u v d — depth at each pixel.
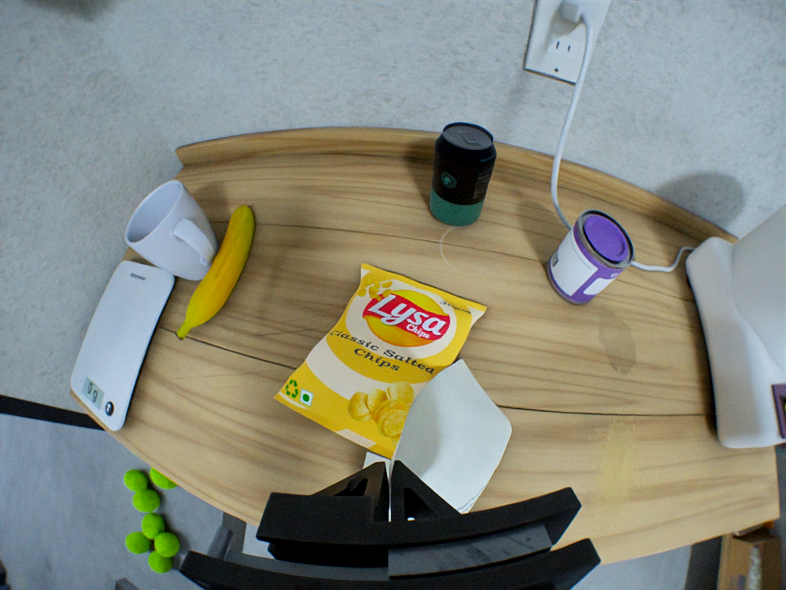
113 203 0.308
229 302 0.277
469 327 0.233
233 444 0.216
